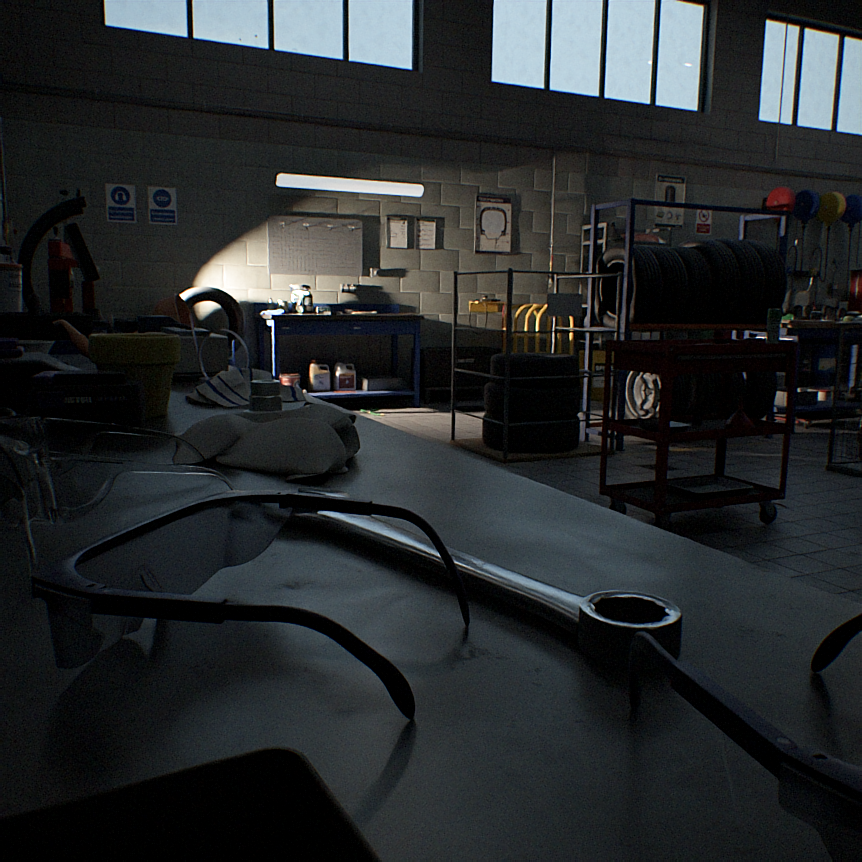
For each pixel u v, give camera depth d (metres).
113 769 0.248
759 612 0.381
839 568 3.275
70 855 0.176
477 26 8.343
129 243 7.239
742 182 10.142
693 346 3.498
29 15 6.663
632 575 0.431
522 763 0.254
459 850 0.213
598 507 0.573
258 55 7.471
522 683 0.307
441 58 8.226
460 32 8.273
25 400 0.842
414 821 0.225
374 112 8.014
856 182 10.991
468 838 0.218
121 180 7.136
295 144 7.732
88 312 4.224
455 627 0.359
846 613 0.382
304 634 0.349
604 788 0.242
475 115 8.477
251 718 0.279
